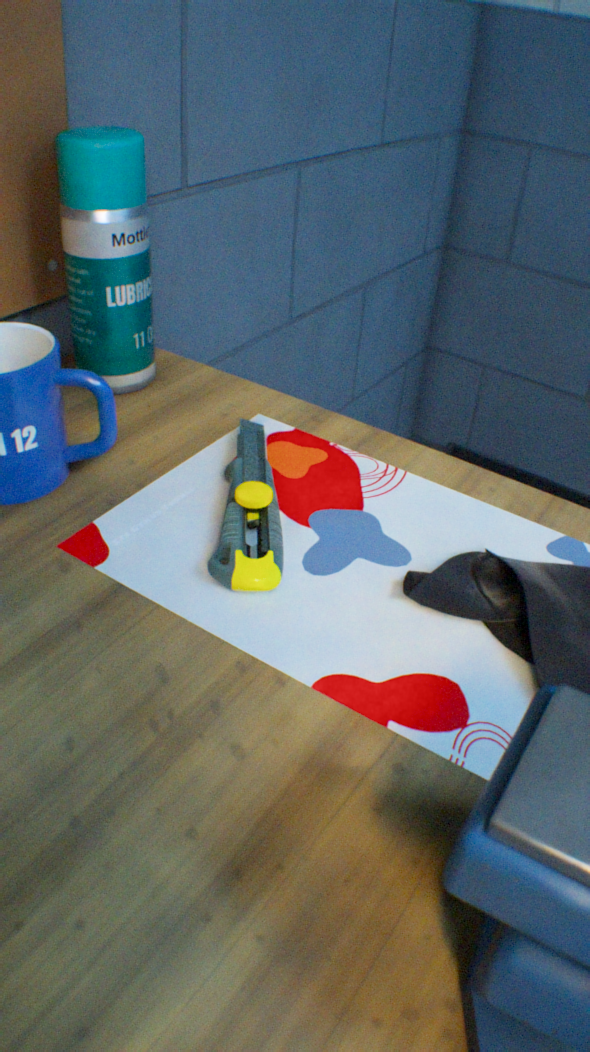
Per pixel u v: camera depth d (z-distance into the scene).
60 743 0.335
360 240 1.039
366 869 0.299
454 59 1.061
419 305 1.319
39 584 0.417
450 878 0.212
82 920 0.270
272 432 0.570
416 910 0.285
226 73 0.677
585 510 0.521
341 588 0.436
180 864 0.294
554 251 1.210
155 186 0.663
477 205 1.240
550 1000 0.203
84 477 0.504
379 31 0.864
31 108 0.504
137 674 0.372
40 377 0.434
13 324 0.472
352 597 0.430
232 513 0.459
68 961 0.257
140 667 0.376
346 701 0.369
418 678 0.385
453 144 1.177
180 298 0.759
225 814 0.314
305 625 0.409
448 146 1.164
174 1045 0.237
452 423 1.490
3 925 0.264
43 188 0.544
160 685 0.368
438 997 0.258
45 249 0.571
